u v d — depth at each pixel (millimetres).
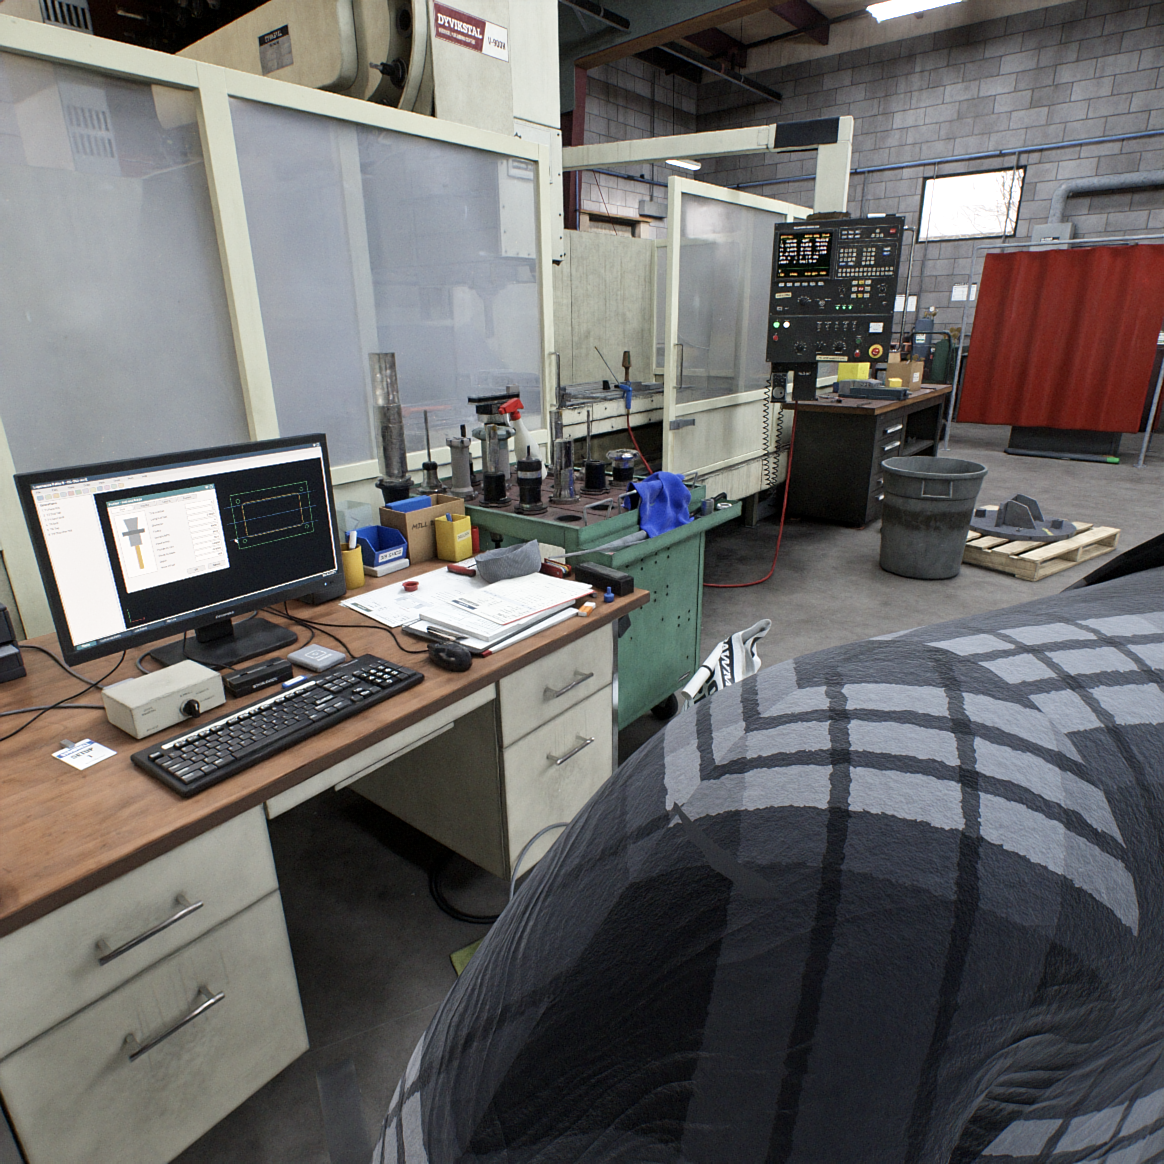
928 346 10030
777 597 3862
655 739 220
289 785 1122
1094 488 6097
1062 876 154
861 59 9949
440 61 3004
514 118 3511
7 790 1083
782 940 154
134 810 1033
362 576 1886
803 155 10724
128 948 967
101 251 3454
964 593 3876
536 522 2025
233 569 1498
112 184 3435
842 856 156
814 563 4378
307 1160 1305
